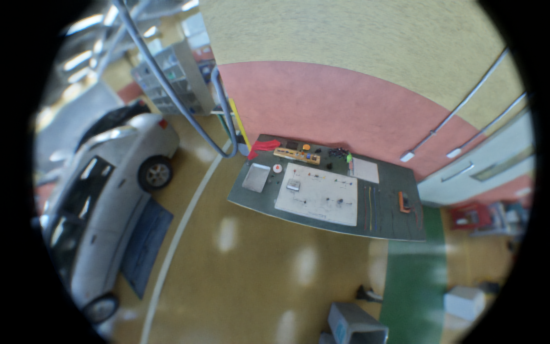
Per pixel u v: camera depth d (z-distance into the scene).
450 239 0.954
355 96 0.636
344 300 0.874
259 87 0.779
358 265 1.092
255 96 0.855
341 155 0.900
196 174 1.859
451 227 1.054
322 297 0.926
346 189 0.820
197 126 1.175
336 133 0.945
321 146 1.105
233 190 0.883
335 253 1.208
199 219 1.446
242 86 0.798
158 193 1.635
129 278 0.749
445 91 0.336
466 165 0.517
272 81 0.717
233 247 1.271
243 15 0.387
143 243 1.134
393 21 0.247
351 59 0.471
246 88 0.807
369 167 0.961
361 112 0.710
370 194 0.829
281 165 1.000
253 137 1.328
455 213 1.078
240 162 1.978
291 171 0.916
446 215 1.195
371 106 0.646
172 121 2.909
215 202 1.596
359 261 1.117
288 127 1.054
